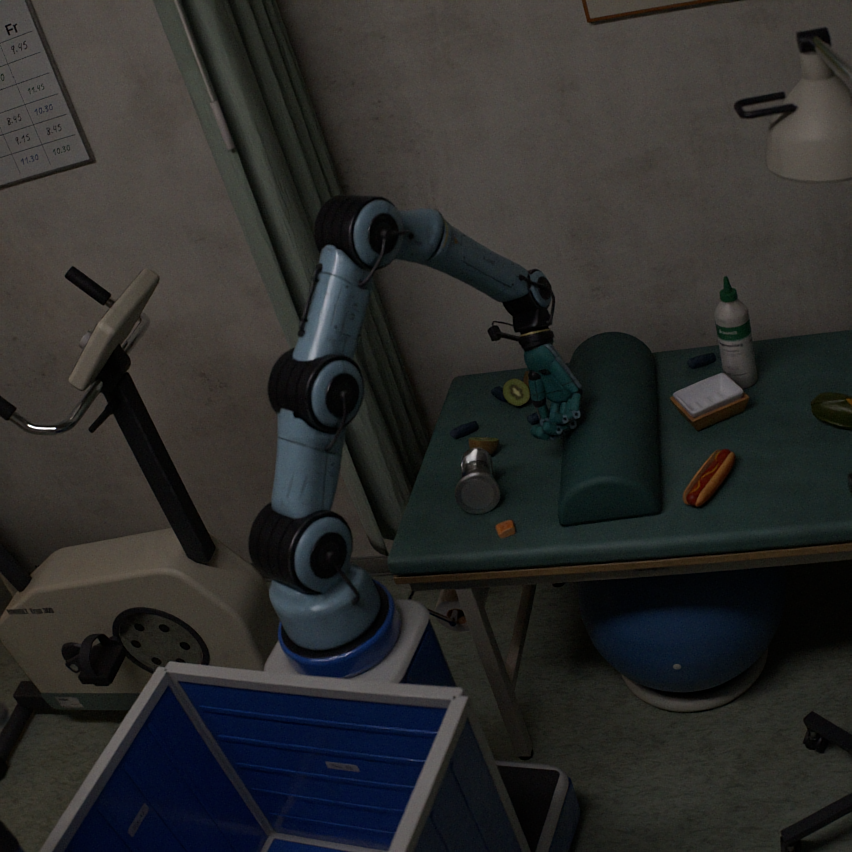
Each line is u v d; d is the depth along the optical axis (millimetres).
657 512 1794
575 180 2101
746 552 1725
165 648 2327
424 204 2204
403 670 1654
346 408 1560
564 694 2331
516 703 2131
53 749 2604
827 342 2084
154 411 2704
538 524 1870
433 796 1375
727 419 1967
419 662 1703
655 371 2144
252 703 1684
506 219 2185
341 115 2122
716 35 1864
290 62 1958
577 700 2305
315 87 2096
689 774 2051
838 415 1817
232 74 1765
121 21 2086
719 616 1978
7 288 2570
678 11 1853
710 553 1737
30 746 2634
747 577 1998
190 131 2211
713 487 1783
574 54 1947
